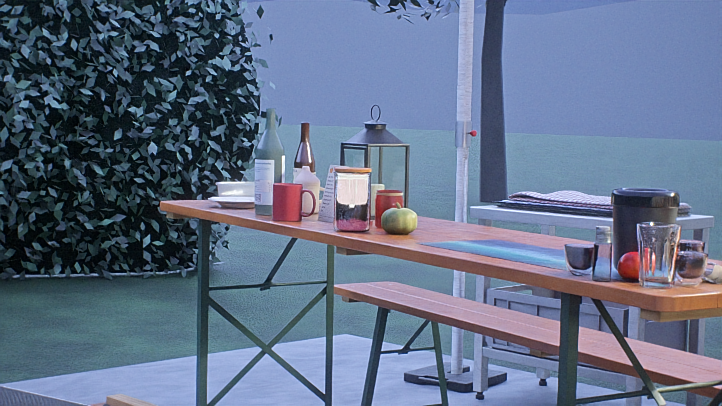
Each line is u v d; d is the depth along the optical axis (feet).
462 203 16.394
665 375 9.831
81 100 25.096
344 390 16.010
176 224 25.579
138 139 25.457
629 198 7.842
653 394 8.277
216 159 26.256
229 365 17.391
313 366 17.445
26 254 25.657
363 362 17.791
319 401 15.385
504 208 15.309
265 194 11.701
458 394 15.922
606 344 11.030
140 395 15.497
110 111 25.075
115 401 11.583
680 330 14.896
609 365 10.378
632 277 7.662
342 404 15.255
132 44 25.646
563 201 14.894
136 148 25.480
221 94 26.157
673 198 7.846
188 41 25.699
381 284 14.469
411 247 9.299
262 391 15.856
